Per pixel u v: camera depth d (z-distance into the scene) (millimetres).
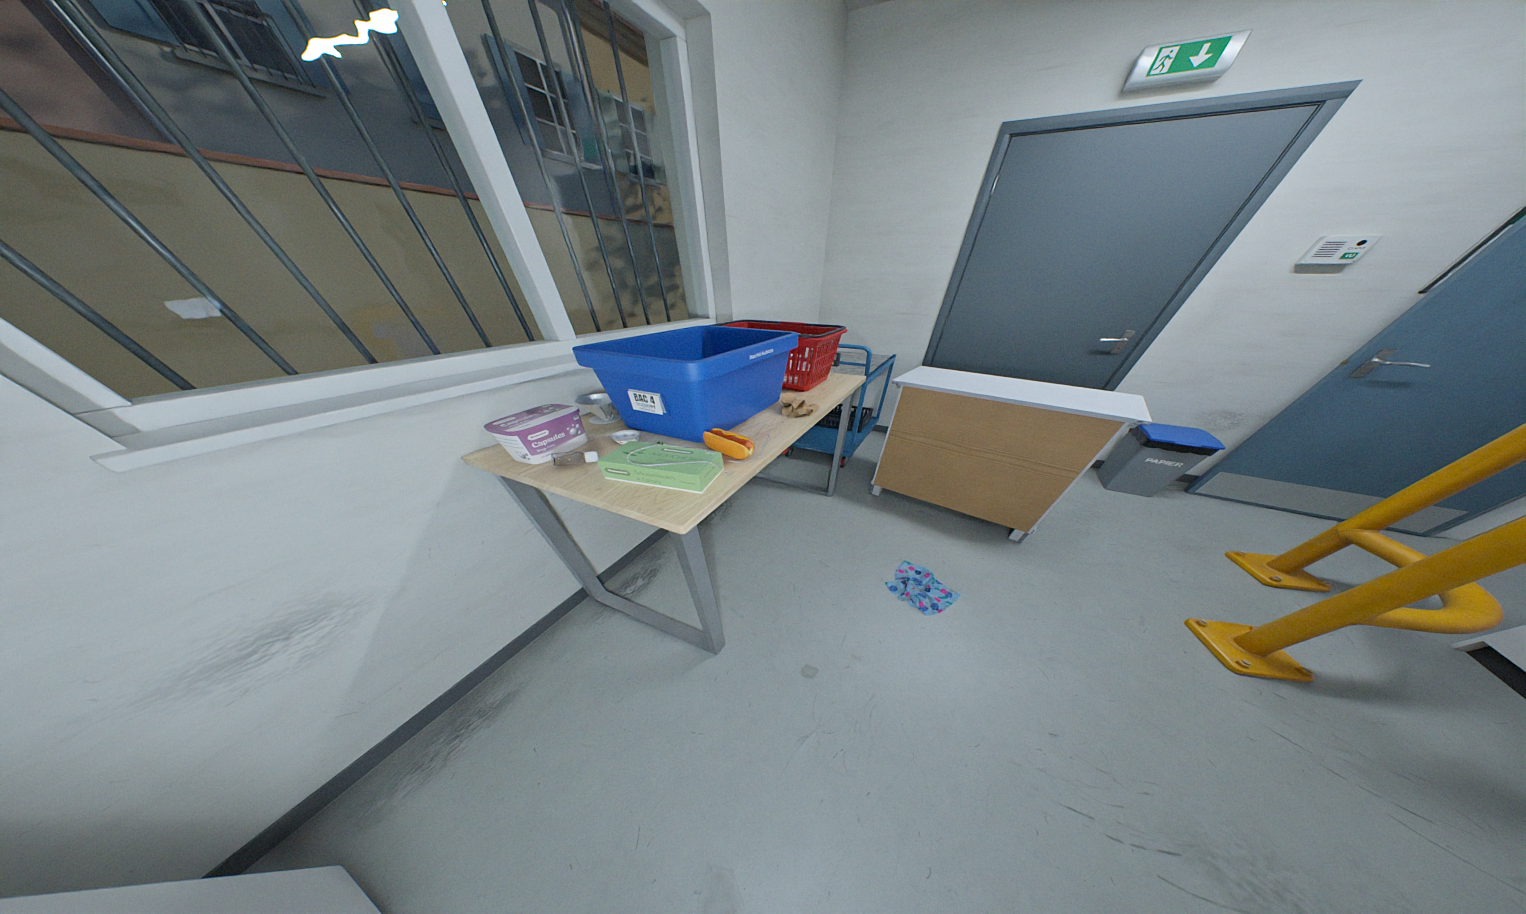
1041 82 1478
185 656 591
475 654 1063
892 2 1495
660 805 858
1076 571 1560
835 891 742
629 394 865
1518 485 1554
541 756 941
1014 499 1595
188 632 585
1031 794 885
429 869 761
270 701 702
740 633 1270
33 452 434
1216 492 2066
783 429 1010
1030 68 1466
